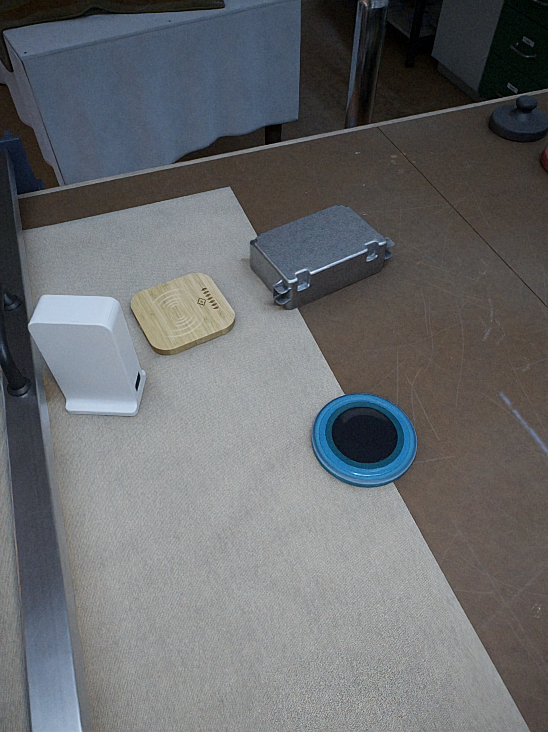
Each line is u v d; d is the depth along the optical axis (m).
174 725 0.377
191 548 0.453
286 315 0.616
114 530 0.461
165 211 0.733
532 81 2.316
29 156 2.451
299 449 0.510
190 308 0.608
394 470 0.486
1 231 0.606
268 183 0.775
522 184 0.773
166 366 0.571
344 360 0.577
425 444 0.515
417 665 0.400
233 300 0.630
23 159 0.731
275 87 1.894
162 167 0.801
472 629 0.415
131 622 0.417
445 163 0.806
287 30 1.759
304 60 3.048
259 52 1.770
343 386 0.556
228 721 0.378
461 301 0.630
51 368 0.492
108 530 0.461
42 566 0.380
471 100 2.766
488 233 0.706
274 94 1.912
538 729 0.376
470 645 0.408
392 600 0.428
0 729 0.373
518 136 0.834
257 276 0.655
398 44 3.177
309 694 0.388
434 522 0.468
